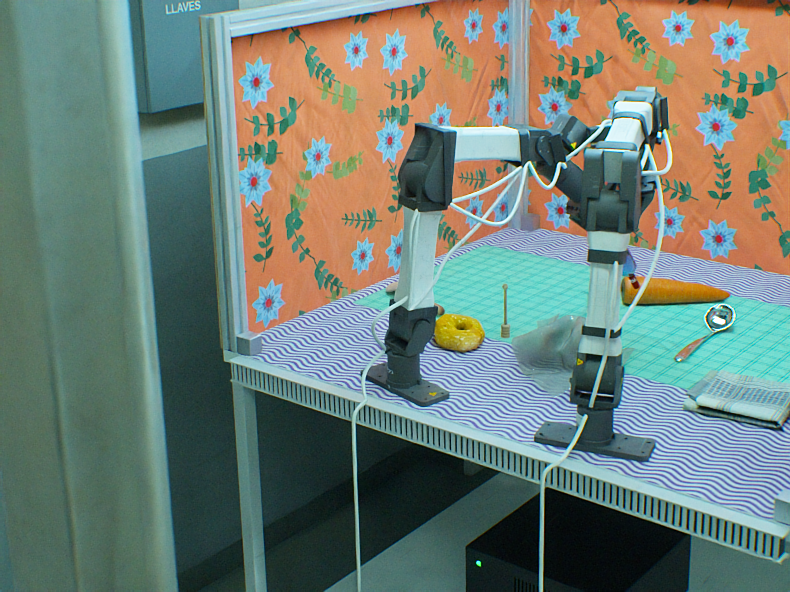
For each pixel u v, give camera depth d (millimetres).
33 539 950
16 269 872
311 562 3617
